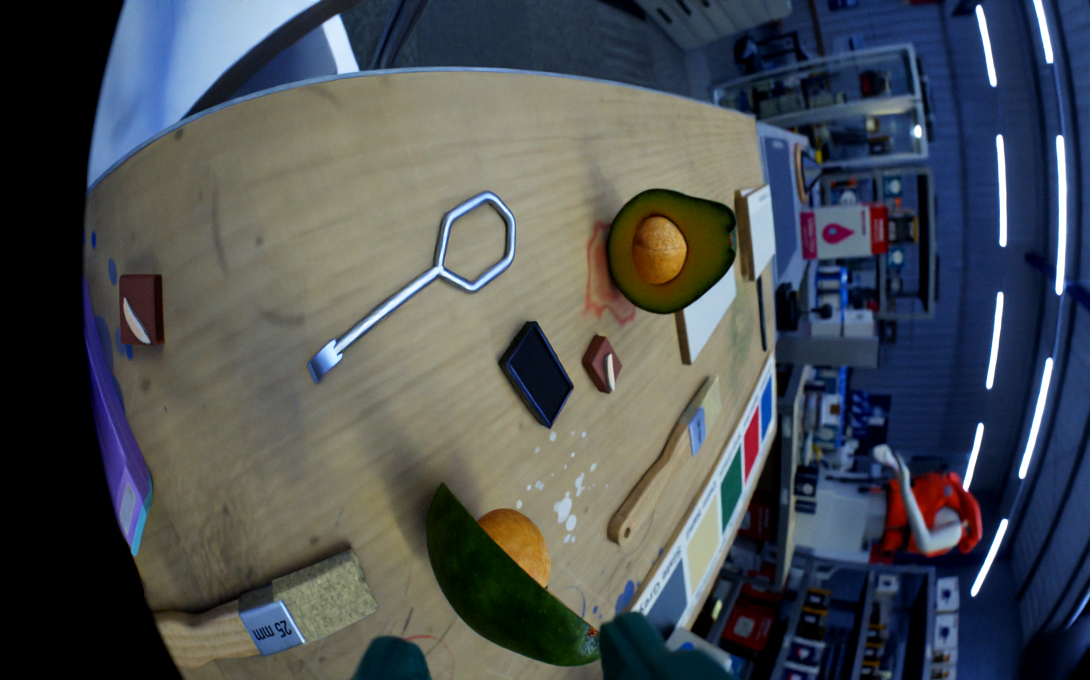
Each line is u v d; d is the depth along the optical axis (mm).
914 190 5314
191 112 96
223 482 57
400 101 144
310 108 104
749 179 596
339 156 119
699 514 391
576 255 248
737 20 1969
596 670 241
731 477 483
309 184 107
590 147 262
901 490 982
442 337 165
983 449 4643
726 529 475
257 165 84
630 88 306
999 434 4310
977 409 4764
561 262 236
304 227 106
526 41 1245
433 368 159
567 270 240
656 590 310
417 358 152
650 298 257
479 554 104
